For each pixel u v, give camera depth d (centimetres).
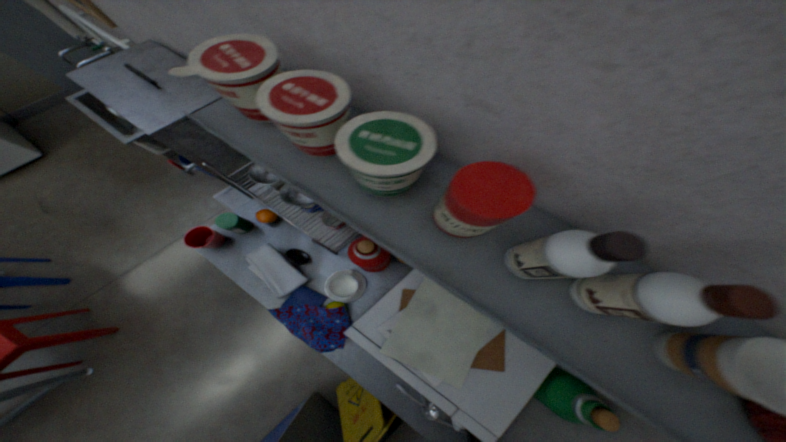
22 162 206.1
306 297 94.1
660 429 26.2
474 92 27.0
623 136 21.8
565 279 33.1
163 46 81.2
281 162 39.4
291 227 106.4
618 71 18.2
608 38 17.0
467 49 23.5
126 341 162.5
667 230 27.4
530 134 27.3
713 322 31.3
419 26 24.3
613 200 28.2
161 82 75.0
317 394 150.8
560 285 32.8
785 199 18.8
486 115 28.7
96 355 159.3
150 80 70.5
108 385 153.3
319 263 100.8
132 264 181.4
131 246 186.5
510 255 32.2
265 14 37.0
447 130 34.9
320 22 31.8
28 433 143.9
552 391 62.1
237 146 39.0
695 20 14.2
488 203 24.8
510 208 24.6
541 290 32.5
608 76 18.8
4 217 193.7
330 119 30.6
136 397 151.2
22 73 209.5
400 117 29.9
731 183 20.0
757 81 14.8
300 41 37.6
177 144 75.0
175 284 176.6
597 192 28.6
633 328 30.9
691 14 14.1
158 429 145.5
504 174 26.1
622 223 30.4
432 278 32.2
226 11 42.7
